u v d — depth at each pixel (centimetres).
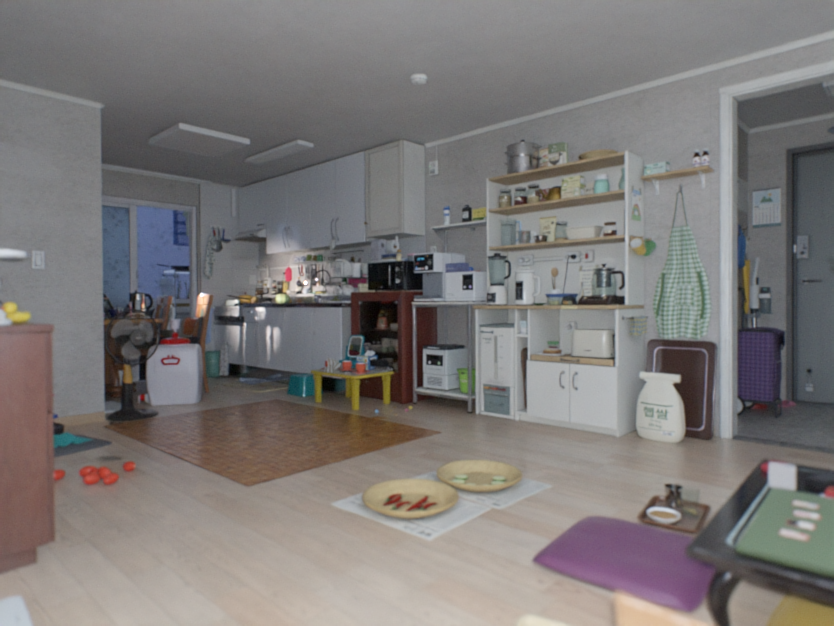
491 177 454.5
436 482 242.2
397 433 352.1
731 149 332.4
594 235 372.5
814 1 267.5
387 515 215.5
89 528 206.9
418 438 339.5
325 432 356.3
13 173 359.8
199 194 646.8
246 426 375.3
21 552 176.3
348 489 248.4
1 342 170.7
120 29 290.2
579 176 375.2
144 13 274.4
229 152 526.6
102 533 202.3
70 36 297.3
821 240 442.7
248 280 693.4
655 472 270.1
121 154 531.0
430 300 443.6
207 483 258.1
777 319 455.2
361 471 274.9
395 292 460.5
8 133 357.8
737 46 314.3
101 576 170.3
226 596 158.1
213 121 437.0
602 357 349.4
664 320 356.7
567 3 267.8
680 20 284.8
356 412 423.8
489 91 378.8
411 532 201.0
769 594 157.2
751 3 268.9
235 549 188.4
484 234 460.1
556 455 301.2
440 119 435.9
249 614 148.9
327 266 606.2
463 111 418.0
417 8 271.4
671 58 329.2
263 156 524.6
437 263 443.1
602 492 242.3
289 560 180.0
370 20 282.7
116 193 582.0
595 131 392.0
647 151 367.1
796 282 452.1
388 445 322.7
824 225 441.2
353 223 529.9
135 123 440.6
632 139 373.9
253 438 341.7
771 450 308.3
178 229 769.0
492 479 259.1
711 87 339.9
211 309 542.2
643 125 368.7
